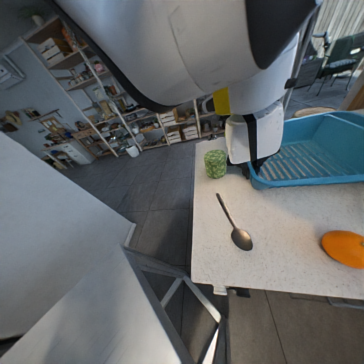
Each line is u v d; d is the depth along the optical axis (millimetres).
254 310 722
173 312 809
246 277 216
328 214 252
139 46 90
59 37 1942
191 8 61
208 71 84
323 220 247
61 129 3318
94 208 968
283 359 588
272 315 692
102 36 94
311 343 598
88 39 98
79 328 234
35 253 632
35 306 610
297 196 297
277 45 69
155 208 1535
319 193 288
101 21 89
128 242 1269
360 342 567
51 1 80
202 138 2670
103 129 2767
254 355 616
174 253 1079
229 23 59
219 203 344
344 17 2741
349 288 177
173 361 178
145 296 243
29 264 608
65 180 799
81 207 875
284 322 663
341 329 604
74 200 837
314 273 197
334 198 271
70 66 2211
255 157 243
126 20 86
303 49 1068
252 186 355
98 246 962
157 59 90
